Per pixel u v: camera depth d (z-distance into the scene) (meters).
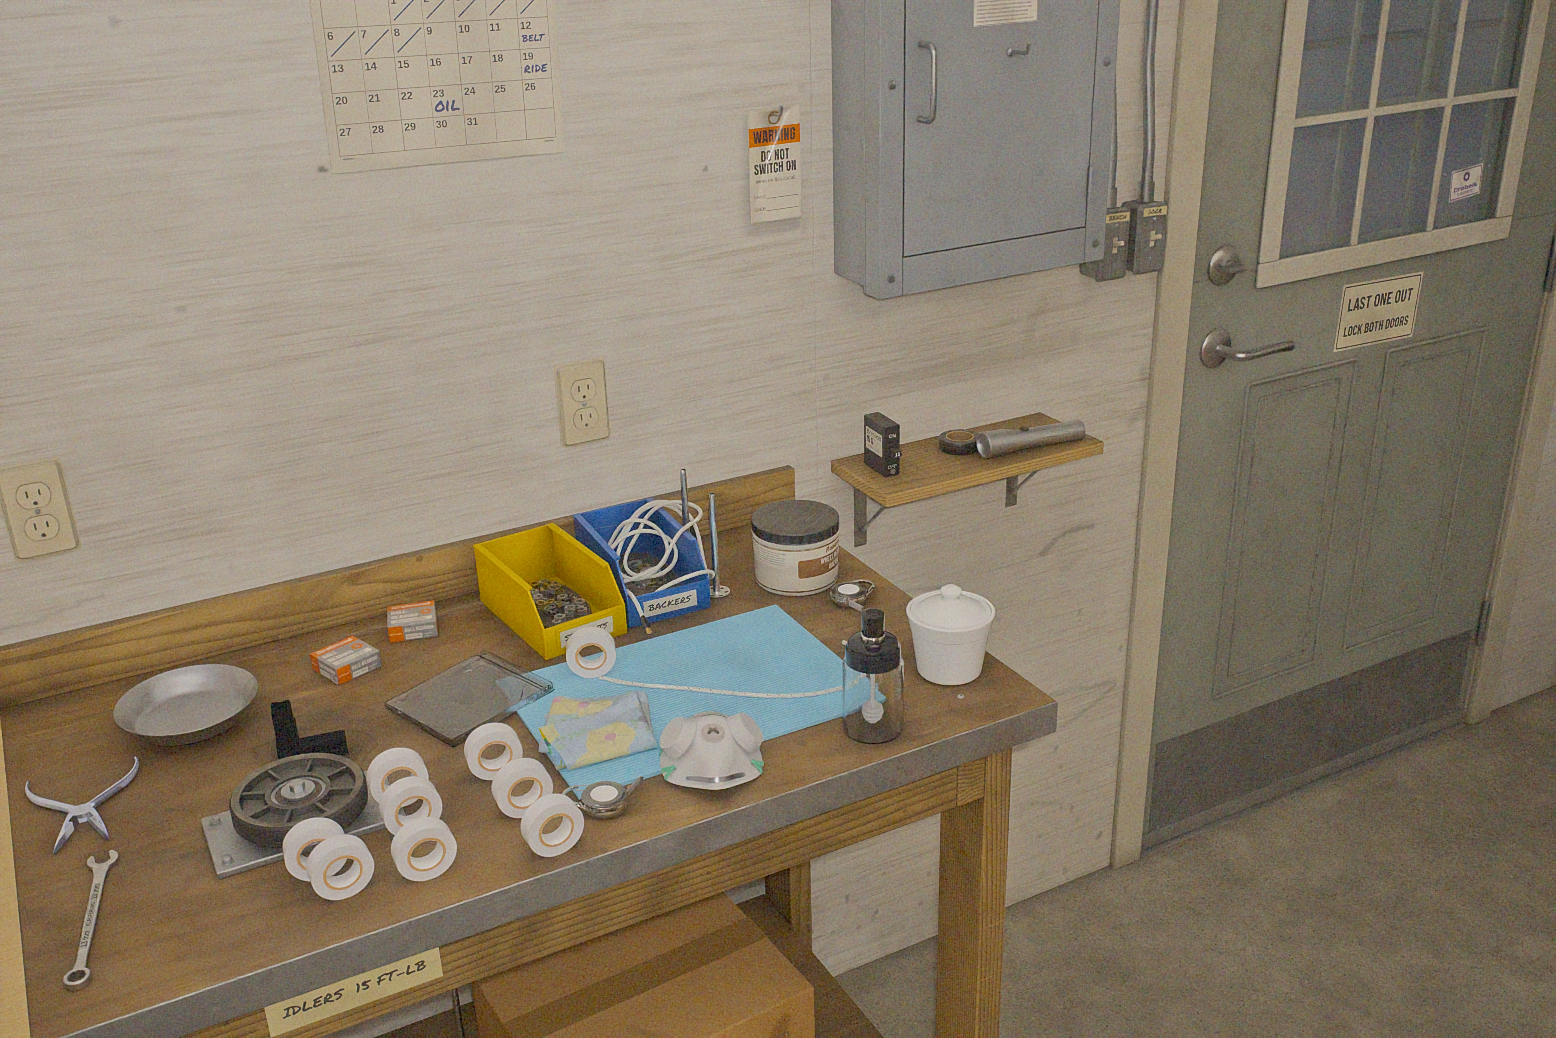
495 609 1.834
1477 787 2.965
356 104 1.635
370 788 1.426
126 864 1.393
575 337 1.864
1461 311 2.691
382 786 1.430
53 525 1.634
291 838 1.342
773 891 2.316
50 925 1.315
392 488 1.818
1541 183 2.671
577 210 1.805
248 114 1.588
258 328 1.672
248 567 1.766
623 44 1.759
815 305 2.019
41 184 1.517
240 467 1.719
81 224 1.548
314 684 1.694
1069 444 2.151
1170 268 2.286
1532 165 2.641
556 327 1.847
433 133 1.687
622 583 1.786
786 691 1.641
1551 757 3.055
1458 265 2.641
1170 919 2.626
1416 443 2.765
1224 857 2.782
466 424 1.835
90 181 1.537
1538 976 2.468
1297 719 2.892
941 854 1.791
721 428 2.016
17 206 1.513
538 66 1.717
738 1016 1.825
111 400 1.624
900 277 1.911
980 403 2.220
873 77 1.804
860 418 2.123
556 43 1.718
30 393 1.582
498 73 1.698
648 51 1.777
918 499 2.027
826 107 1.919
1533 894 2.660
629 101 1.788
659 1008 1.842
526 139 1.741
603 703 1.595
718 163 1.873
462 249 1.753
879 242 1.877
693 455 2.010
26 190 1.512
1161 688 2.662
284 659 1.750
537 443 1.891
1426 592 2.951
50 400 1.594
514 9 1.681
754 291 1.965
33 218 1.524
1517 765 3.032
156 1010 1.219
